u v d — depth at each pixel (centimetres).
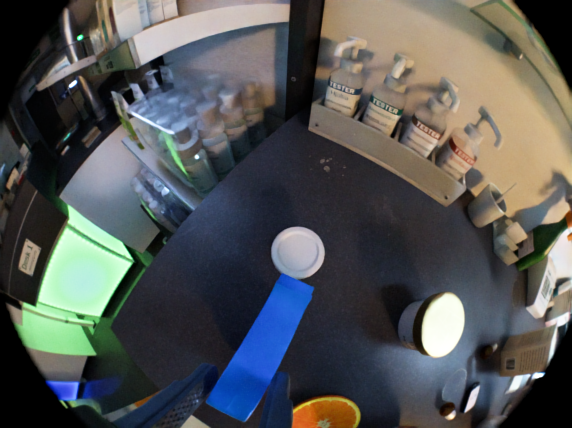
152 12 15.6
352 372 12.5
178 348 12.6
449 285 16.6
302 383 12.0
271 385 7.5
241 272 17.3
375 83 23.4
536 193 12.0
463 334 13.0
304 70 24.7
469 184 24.0
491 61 8.2
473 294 15.6
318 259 15.3
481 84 12.0
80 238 50.0
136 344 11.6
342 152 26.1
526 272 15.5
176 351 12.4
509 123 11.8
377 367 12.6
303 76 25.6
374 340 14.2
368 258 18.5
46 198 26.6
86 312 54.2
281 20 17.0
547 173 8.3
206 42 30.7
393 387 11.0
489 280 16.3
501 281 15.8
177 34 9.1
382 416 9.0
